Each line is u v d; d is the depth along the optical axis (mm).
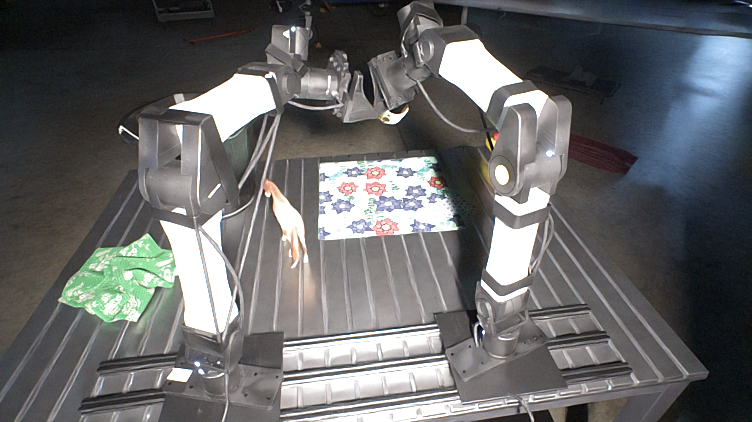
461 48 610
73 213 2668
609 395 802
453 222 1138
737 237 2554
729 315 2065
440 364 779
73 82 4560
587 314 880
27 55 5277
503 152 549
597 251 1051
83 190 2879
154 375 762
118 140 3483
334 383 755
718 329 1996
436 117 3920
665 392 832
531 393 717
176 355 773
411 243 1068
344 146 3435
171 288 934
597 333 825
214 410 684
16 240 2452
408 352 811
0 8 7322
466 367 743
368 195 1237
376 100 863
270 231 1099
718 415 1661
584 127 3795
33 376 760
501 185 572
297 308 893
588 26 6994
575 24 7102
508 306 702
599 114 4037
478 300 722
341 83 767
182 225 526
